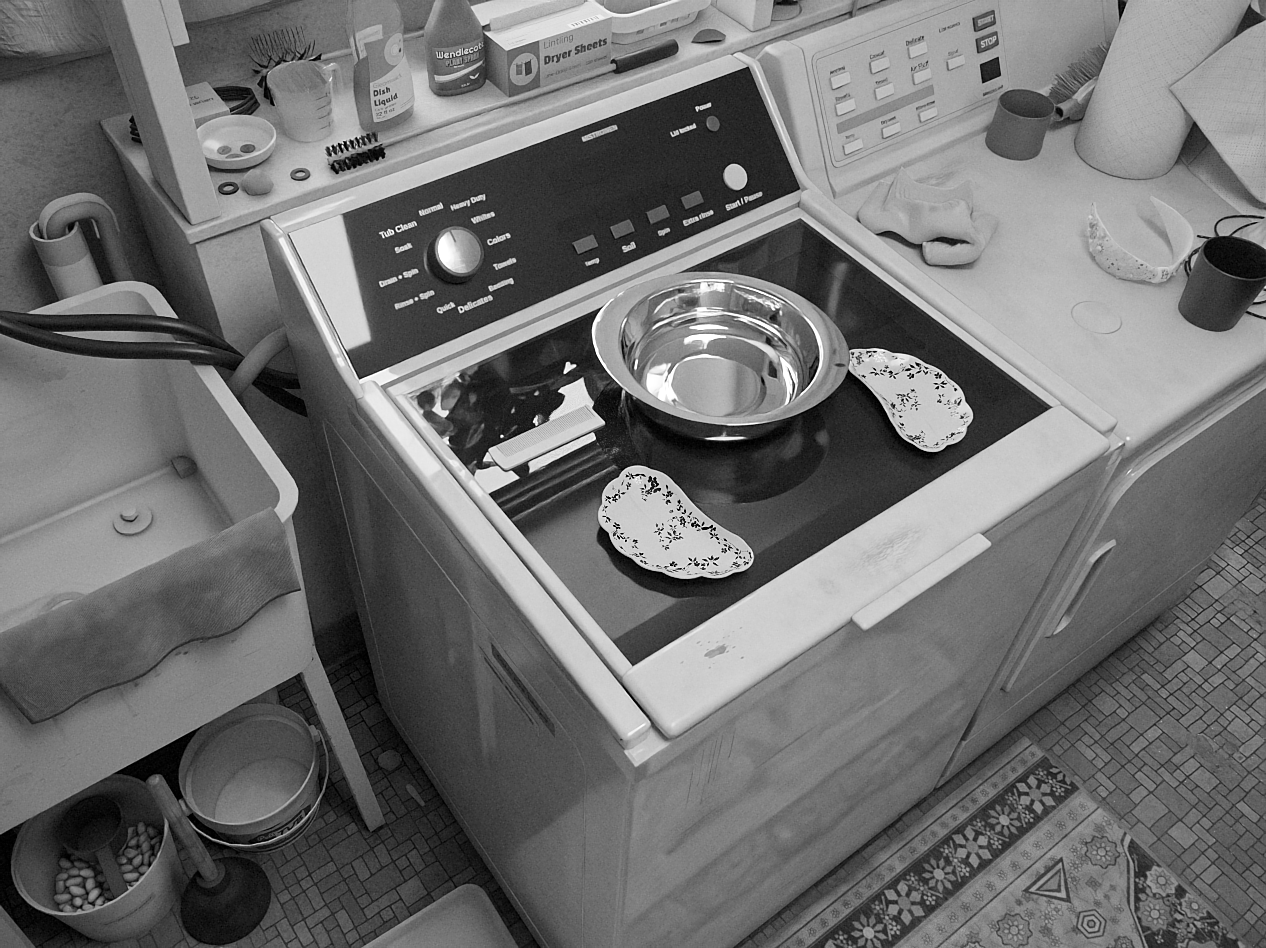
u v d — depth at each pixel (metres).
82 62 1.444
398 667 1.709
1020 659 1.669
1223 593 2.294
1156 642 2.209
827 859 1.753
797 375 1.272
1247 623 2.248
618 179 1.390
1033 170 1.639
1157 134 1.574
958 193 1.555
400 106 1.498
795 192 1.506
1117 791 1.998
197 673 1.353
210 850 1.862
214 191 1.351
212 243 1.394
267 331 1.531
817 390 1.177
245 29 1.543
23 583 1.556
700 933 1.547
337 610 2.023
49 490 1.602
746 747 1.148
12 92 1.416
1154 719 2.096
